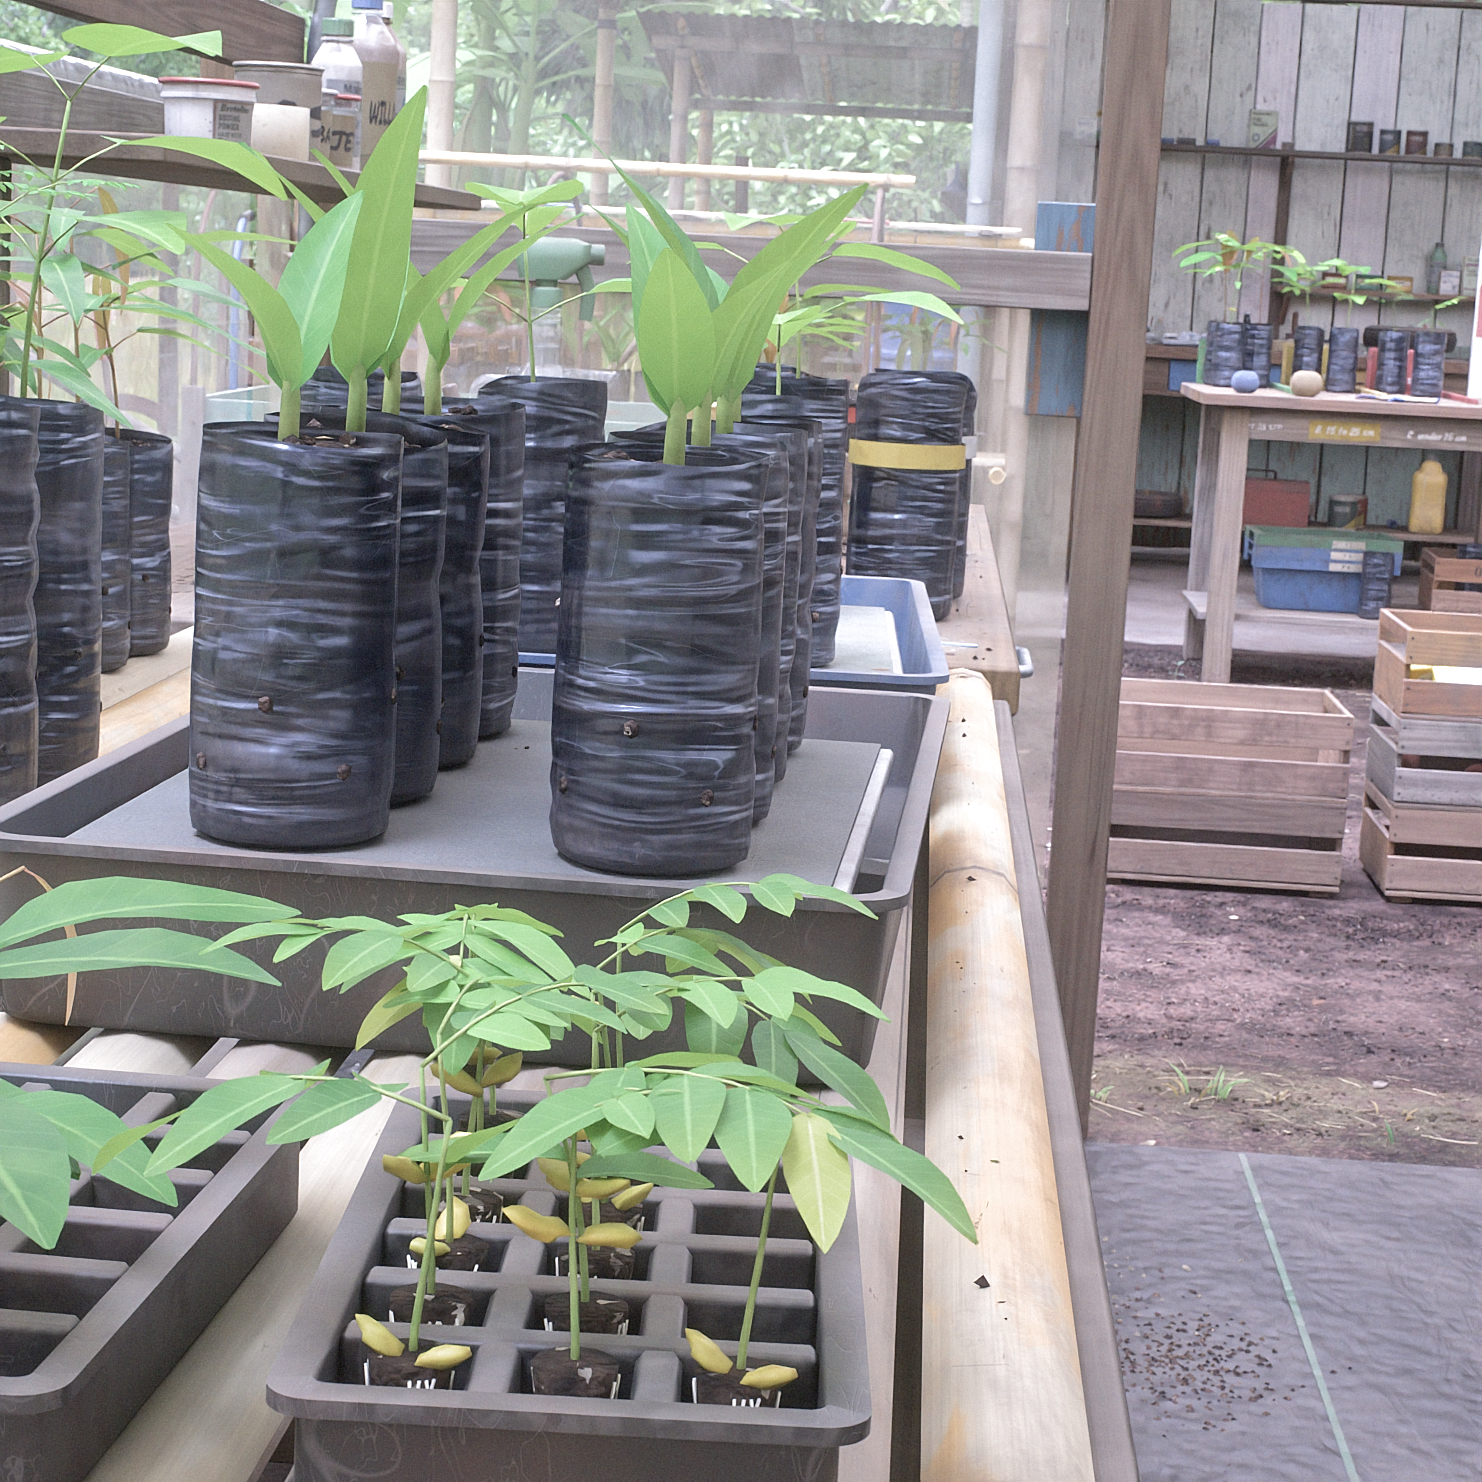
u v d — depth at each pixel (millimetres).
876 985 934
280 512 949
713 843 961
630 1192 696
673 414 962
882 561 2197
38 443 1316
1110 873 5215
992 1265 776
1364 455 11459
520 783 1121
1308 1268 3204
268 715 960
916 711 1366
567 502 963
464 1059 666
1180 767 5176
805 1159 574
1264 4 11214
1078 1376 726
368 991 941
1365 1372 2902
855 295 3507
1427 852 5495
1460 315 11349
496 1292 645
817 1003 926
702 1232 714
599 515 944
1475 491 11323
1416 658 5118
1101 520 3529
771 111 17691
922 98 17599
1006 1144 887
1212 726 5161
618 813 953
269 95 2668
